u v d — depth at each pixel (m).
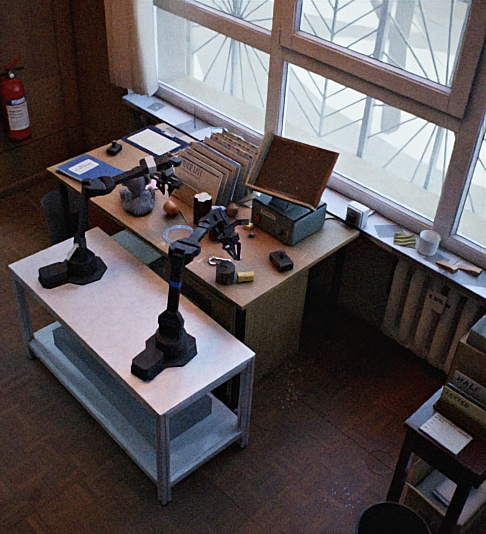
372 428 3.302
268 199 3.212
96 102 4.619
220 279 2.933
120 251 3.303
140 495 2.975
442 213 3.141
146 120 4.314
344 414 3.360
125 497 2.964
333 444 3.221
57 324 3.542
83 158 3.673
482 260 3.093
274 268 3.049
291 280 3.251
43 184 4.813
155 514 2.909
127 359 2.769
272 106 3.630
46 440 3.173
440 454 2.429
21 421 3.249
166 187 3.516
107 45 4.254
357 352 3.686
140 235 3.200
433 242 3.107
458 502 2.452
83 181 2.944
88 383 3.248
